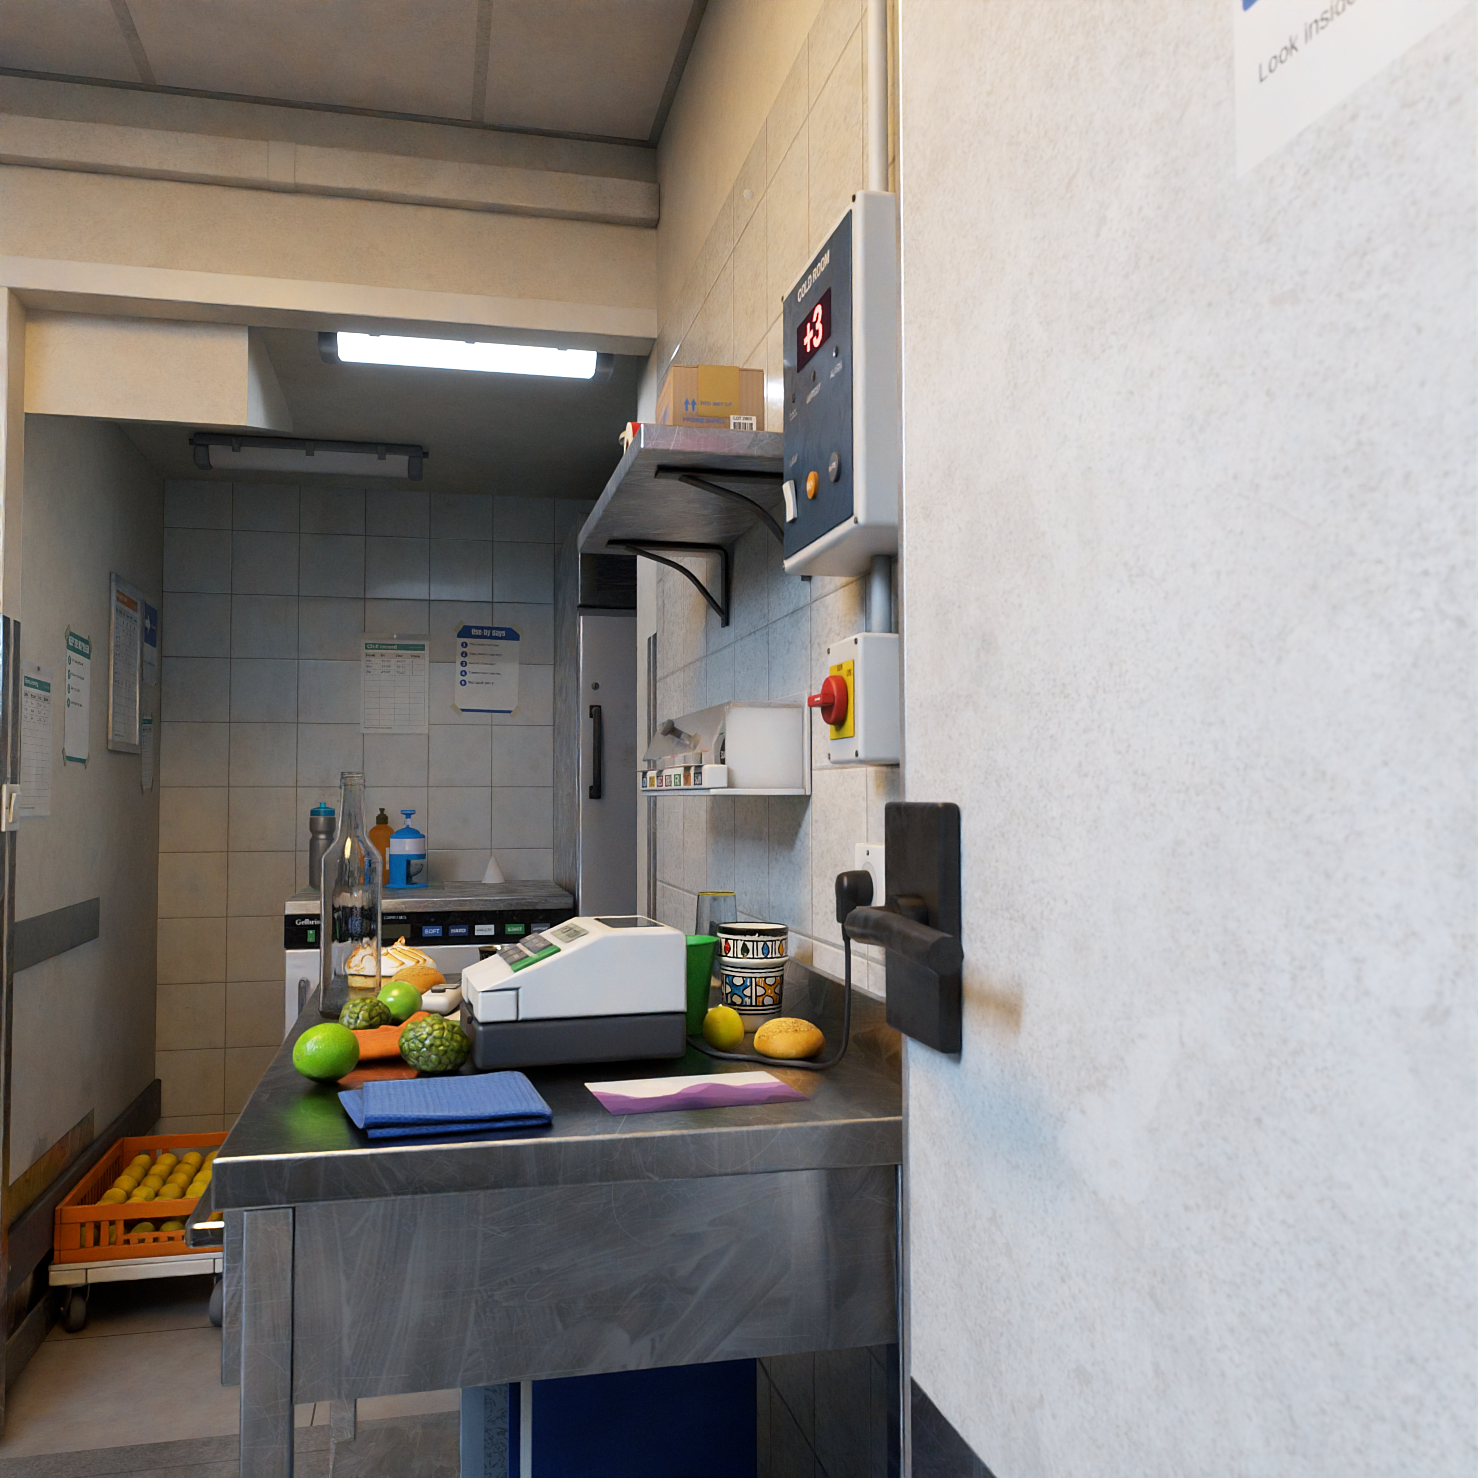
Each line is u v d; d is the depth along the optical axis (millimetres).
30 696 2658
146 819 3766
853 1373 1369
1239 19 577
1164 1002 631
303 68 2355
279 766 4016
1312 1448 523
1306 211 532
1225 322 586
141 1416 2433
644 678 2742
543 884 3933
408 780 4102
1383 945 486
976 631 851
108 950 3331
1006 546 808
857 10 1389
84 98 2398
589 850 3503
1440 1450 457
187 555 3980
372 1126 1014
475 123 2541
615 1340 1027
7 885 2370
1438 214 462
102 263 2389
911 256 972
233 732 3989
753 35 1843
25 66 2347
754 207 1830
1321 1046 520
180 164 2389
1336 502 513
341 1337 981
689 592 2271
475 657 4163
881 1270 1079
